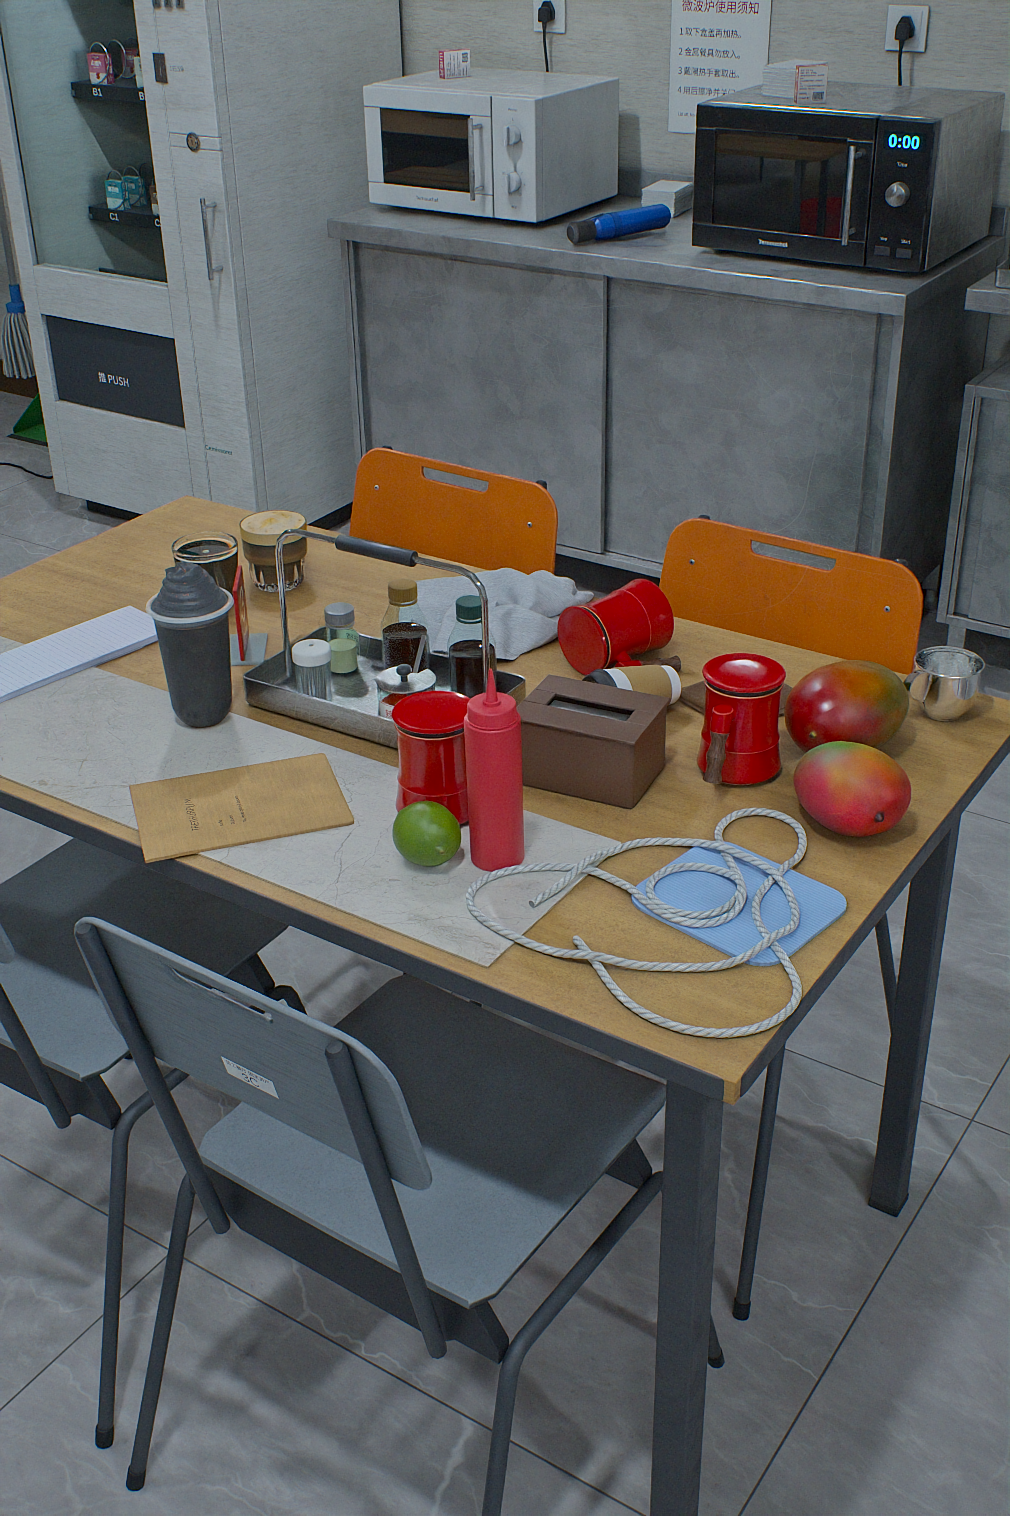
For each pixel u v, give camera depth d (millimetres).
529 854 1587
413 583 1833
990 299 3031
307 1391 1946
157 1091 1523
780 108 3118
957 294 3285
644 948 1455
